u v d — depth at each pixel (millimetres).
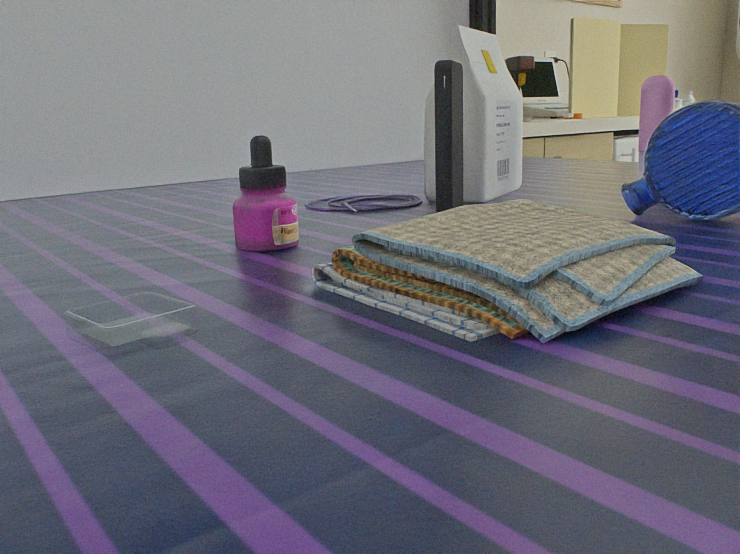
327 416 234
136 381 271
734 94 3678
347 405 243
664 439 210
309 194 867
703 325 315
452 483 190
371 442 215
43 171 947
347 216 676
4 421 237
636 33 2211
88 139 977
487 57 770
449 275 338
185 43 1039
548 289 317
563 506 177
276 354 296
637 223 585
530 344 298
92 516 179
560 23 2733
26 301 397
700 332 305
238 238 523
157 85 1024
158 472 200
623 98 2254
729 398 236
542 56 2694
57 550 164
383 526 171
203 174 1095
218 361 290
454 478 192
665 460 197
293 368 280
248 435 222
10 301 398
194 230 625
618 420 224
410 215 669
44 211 797
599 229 382
